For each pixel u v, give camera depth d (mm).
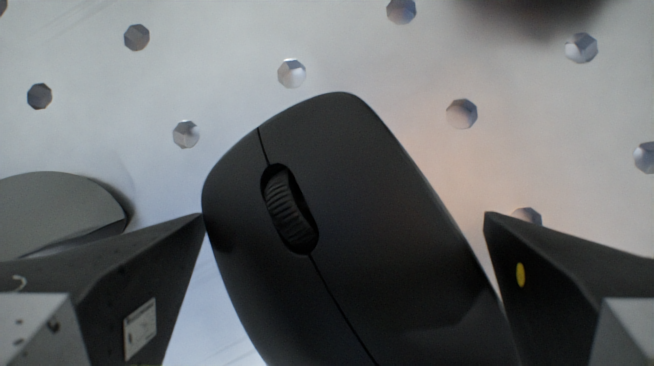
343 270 109
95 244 101
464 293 107
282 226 111
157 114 215
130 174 215
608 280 74
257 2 212
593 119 192
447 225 107
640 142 189
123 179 215
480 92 198
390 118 202
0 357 60
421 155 200
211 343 206
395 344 109
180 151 213
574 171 192
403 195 108
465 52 200
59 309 69
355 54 205
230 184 123
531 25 197
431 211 107
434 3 202
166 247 107
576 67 194
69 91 221
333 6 208
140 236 107
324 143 113
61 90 222
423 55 202
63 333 70
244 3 213
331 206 110
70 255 93
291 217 110
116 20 220
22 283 79
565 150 192
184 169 212
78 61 221
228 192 123
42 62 224
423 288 107
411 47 202
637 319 62
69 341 71
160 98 215
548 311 85
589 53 201
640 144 194
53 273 82
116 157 216
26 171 222
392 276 107
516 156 195
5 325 65
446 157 198
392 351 110
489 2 199
